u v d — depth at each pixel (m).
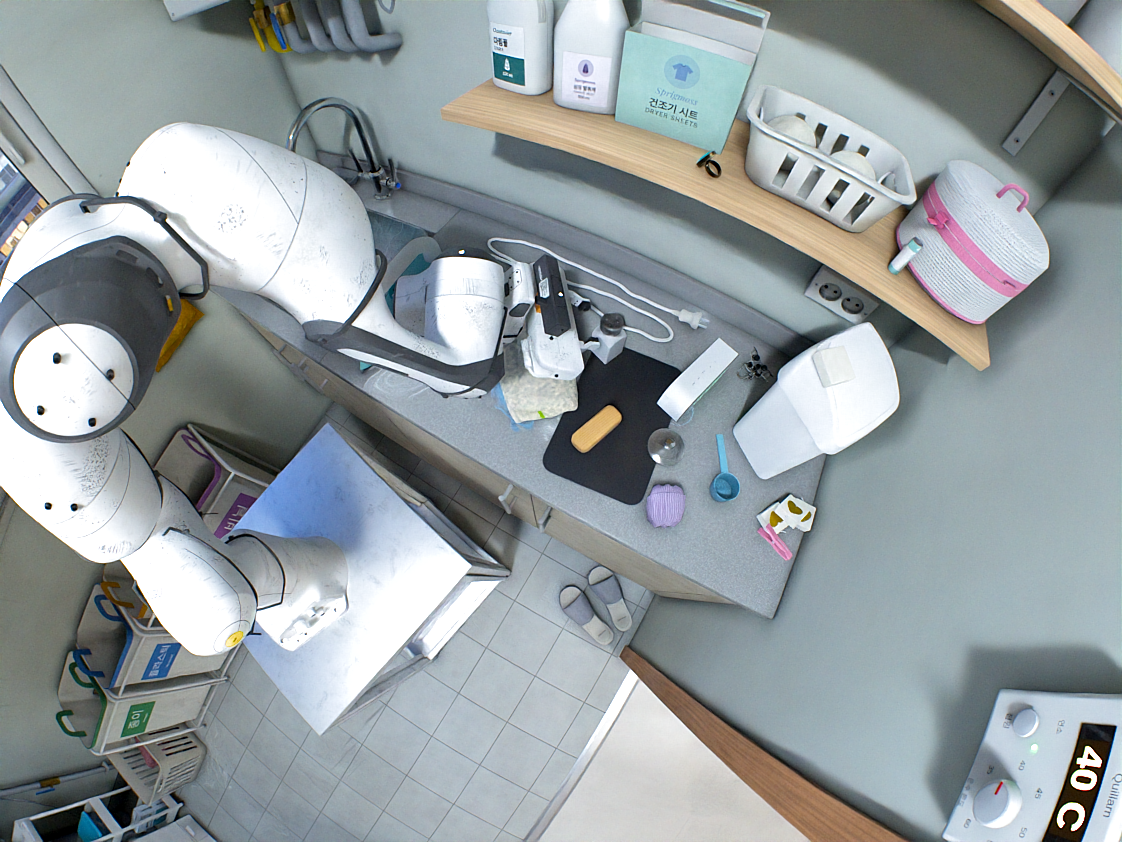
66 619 0.646
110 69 0.331
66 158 0.364
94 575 0.751
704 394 0.735
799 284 0.635
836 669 0.381
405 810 1.055
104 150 0.428
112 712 0.626
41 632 0.548
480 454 0.682
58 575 0.617
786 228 0.364
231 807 0.953
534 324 0.611
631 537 0.636
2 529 0.427
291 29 0.490
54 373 0.103
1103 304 0.167
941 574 0.302
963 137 0.283
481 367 0.442
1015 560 0.216
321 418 1.613
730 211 0.385
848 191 0.321
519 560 1.431
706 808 1.076
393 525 0.686
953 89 0.247
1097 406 0.167
